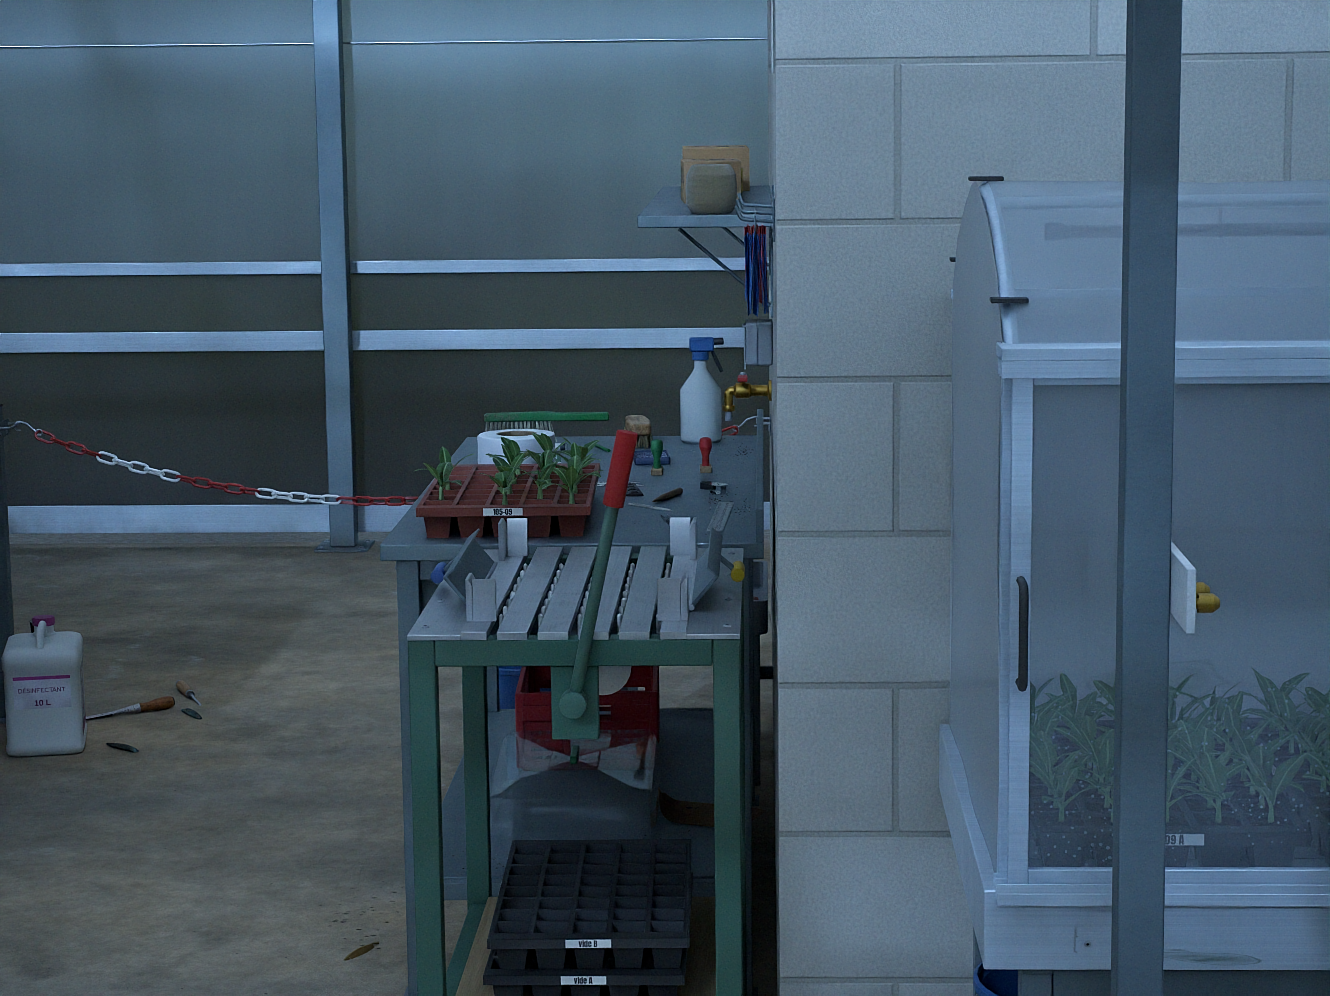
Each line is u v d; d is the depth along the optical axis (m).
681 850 4.551
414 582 4.727
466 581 3.967
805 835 3.657
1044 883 2.860
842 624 3.607
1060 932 2.881
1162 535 1.659
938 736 3.627
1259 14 3.455
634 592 4.183
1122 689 1.676
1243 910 2.870
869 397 3.555
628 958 4.098
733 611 4.047
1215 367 2.758
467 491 4.909
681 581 3.980
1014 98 3.484
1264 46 3.462
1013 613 2.813
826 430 3.564
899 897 3.667
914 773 3.637
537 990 4.113
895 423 3.559
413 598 4.732
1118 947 1.704
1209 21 3.459
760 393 6.463
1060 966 2.887
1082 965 2.886
